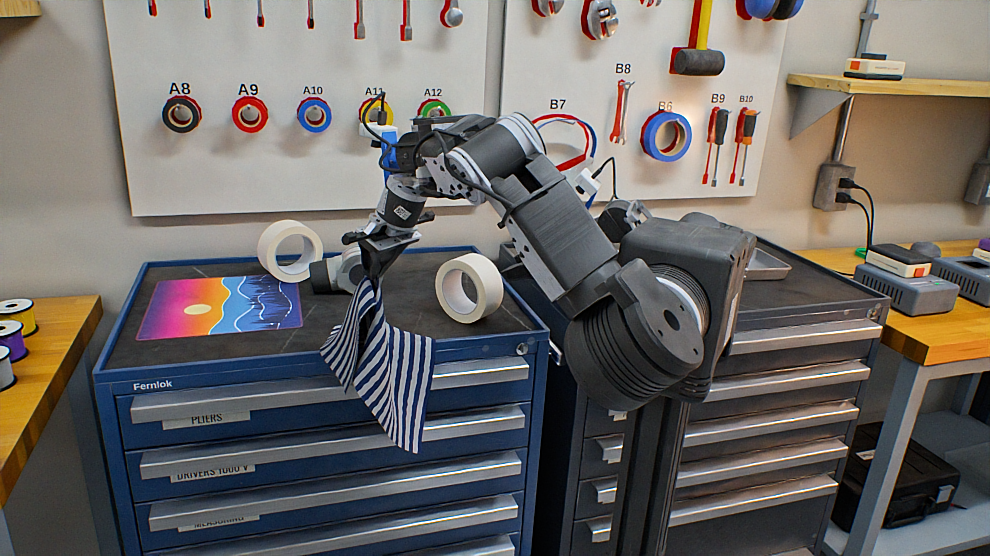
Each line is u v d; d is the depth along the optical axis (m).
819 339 1.269
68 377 1.107
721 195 1.692
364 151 1.385
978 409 2.281
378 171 1.409
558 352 1.211
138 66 1.209
